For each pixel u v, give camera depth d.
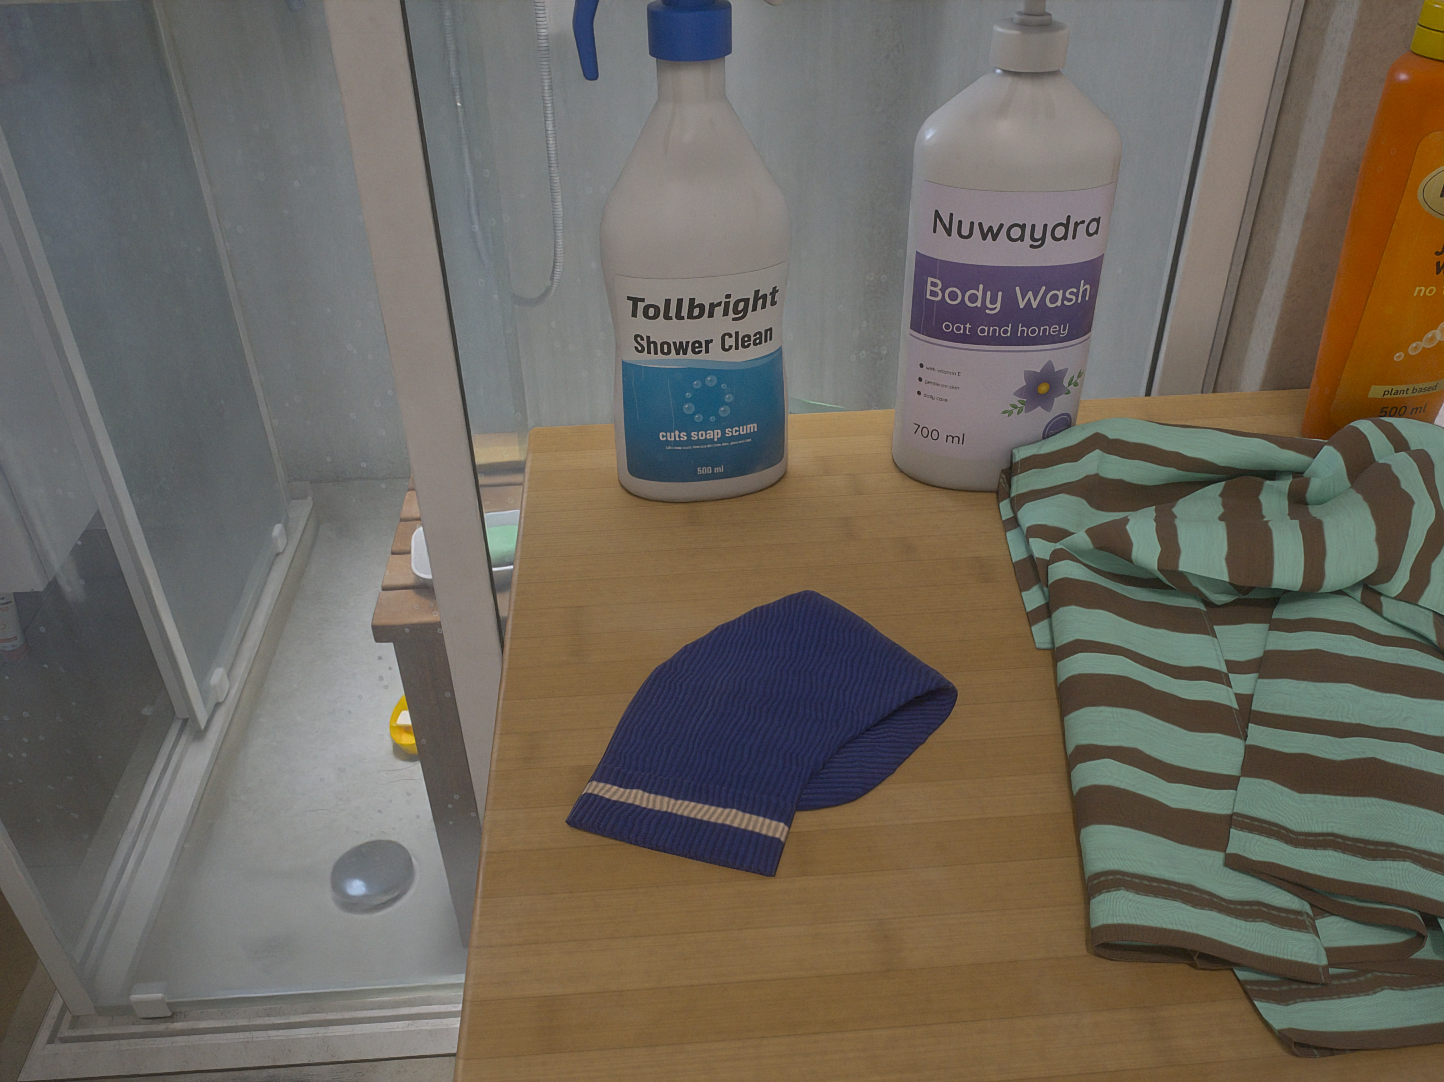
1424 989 0.346
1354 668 0.443
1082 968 0.358
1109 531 0.492
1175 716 0.434
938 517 0.561
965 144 0.488
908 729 0.440
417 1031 1.074
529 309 1.690
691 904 0.381
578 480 0.595
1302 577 0.468
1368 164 0.528
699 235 0.499
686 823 0.404
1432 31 0.492
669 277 0.508
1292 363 0.687
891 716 0.446
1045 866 0.390
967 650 0.481
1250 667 0.462
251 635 1.565
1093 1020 0.344
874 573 0.526
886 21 1.499
